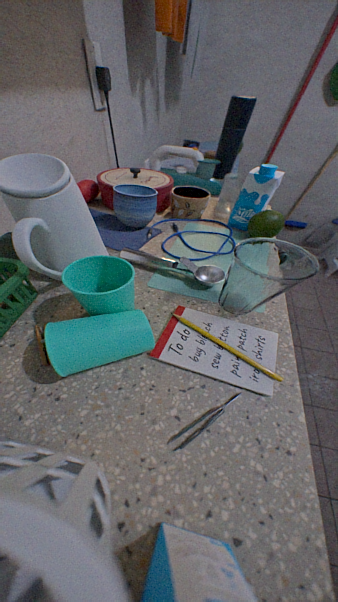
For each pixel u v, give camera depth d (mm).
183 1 547
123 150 691
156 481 172
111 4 444
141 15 557
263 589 139
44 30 327
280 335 282
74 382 222
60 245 256
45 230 233
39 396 210
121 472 175
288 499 170
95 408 206
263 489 174
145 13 572
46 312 282
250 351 254
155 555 129
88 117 483
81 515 77
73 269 224
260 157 1314
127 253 345
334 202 1466
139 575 140
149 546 148
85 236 266
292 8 836
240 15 874
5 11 272
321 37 882
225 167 685
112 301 214
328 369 1123
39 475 100
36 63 331
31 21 306
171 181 483
